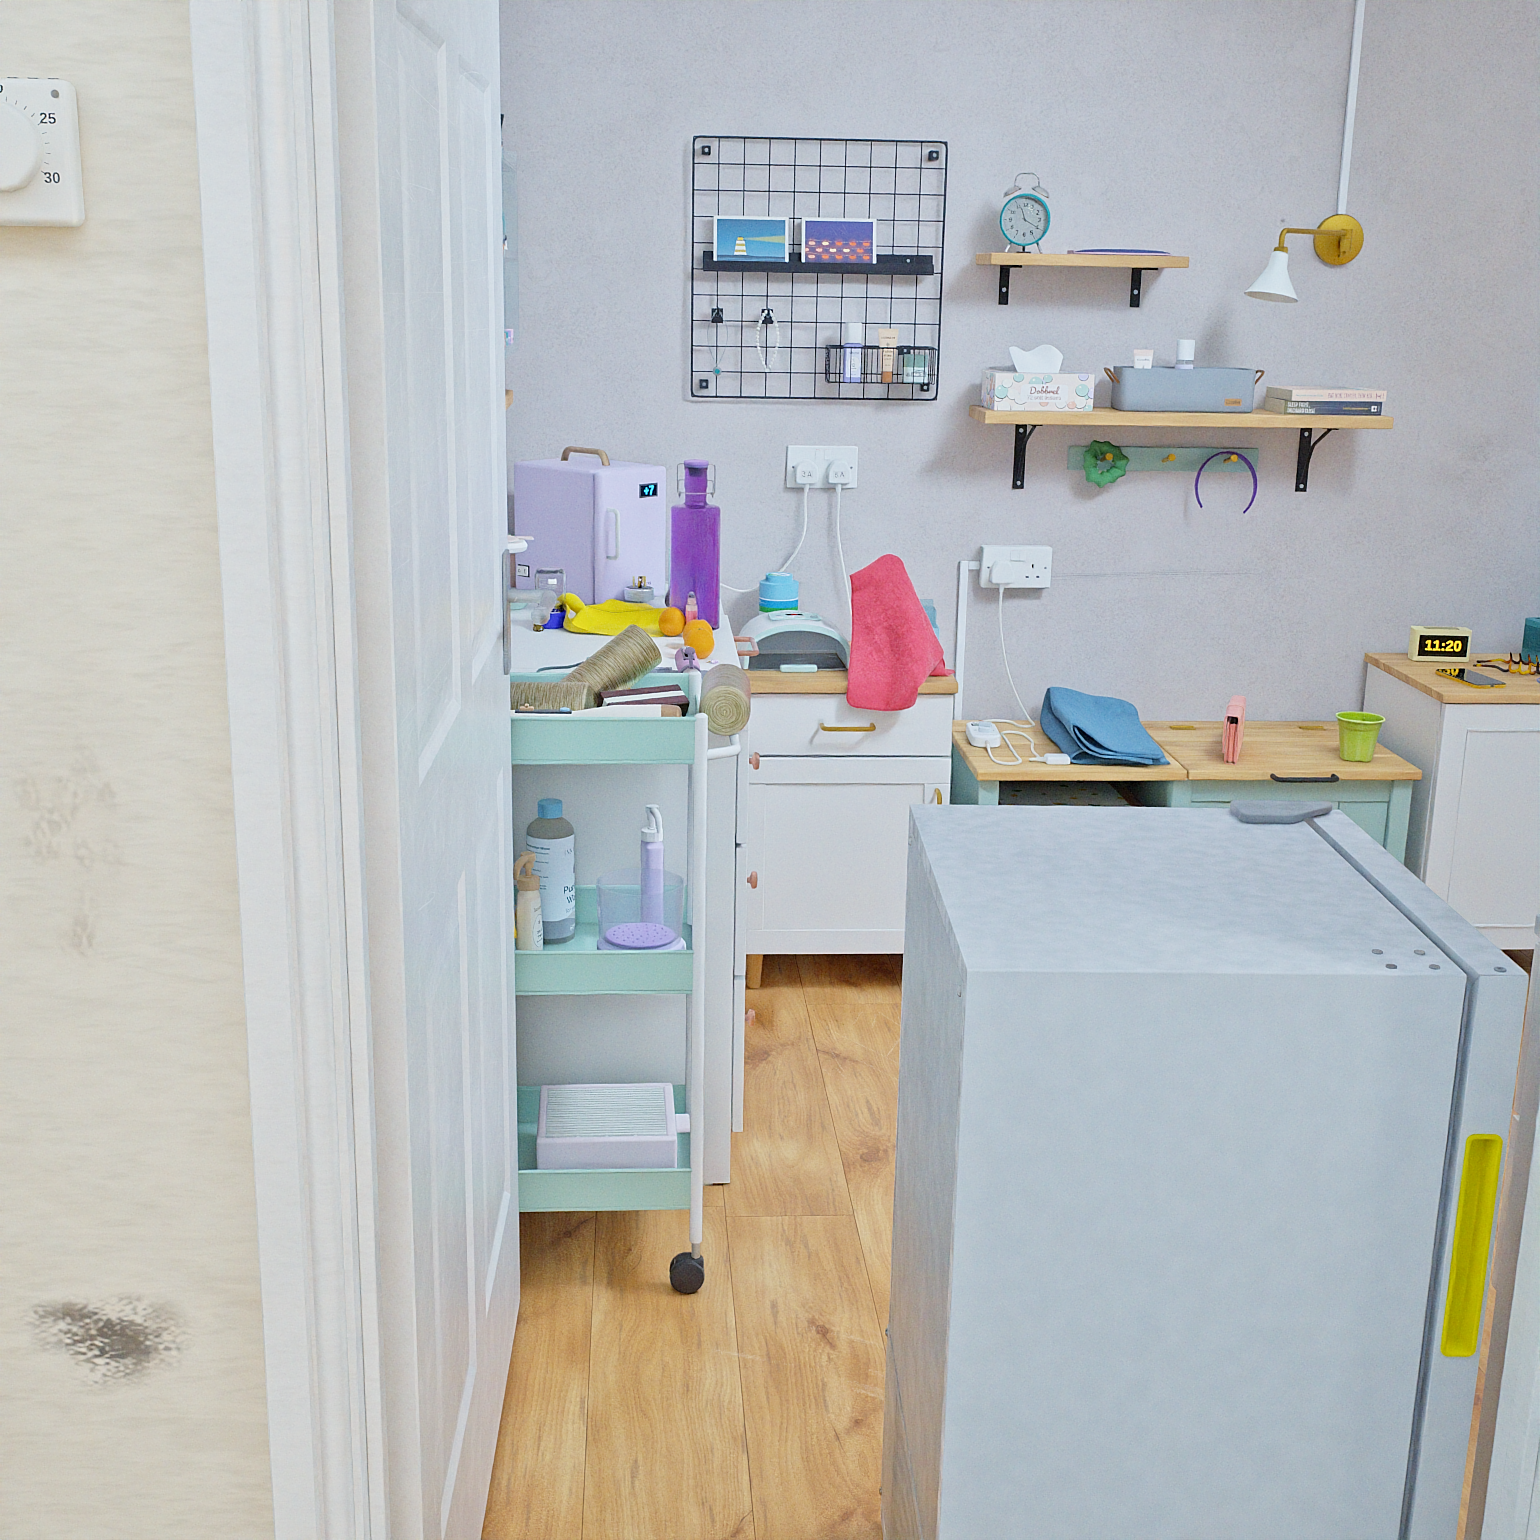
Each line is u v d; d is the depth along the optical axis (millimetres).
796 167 3738
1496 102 3790
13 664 1252
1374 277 3864
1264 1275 1571
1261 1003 1508
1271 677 4068
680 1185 2616
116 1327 1379
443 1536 1786
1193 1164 1543
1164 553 3984
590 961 2524
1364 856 1810
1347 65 3754
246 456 1210
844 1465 2273
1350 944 1569
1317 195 3814
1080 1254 1562
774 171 3737
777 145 3725
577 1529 2149
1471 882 3766
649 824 2711
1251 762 3717
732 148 3721
